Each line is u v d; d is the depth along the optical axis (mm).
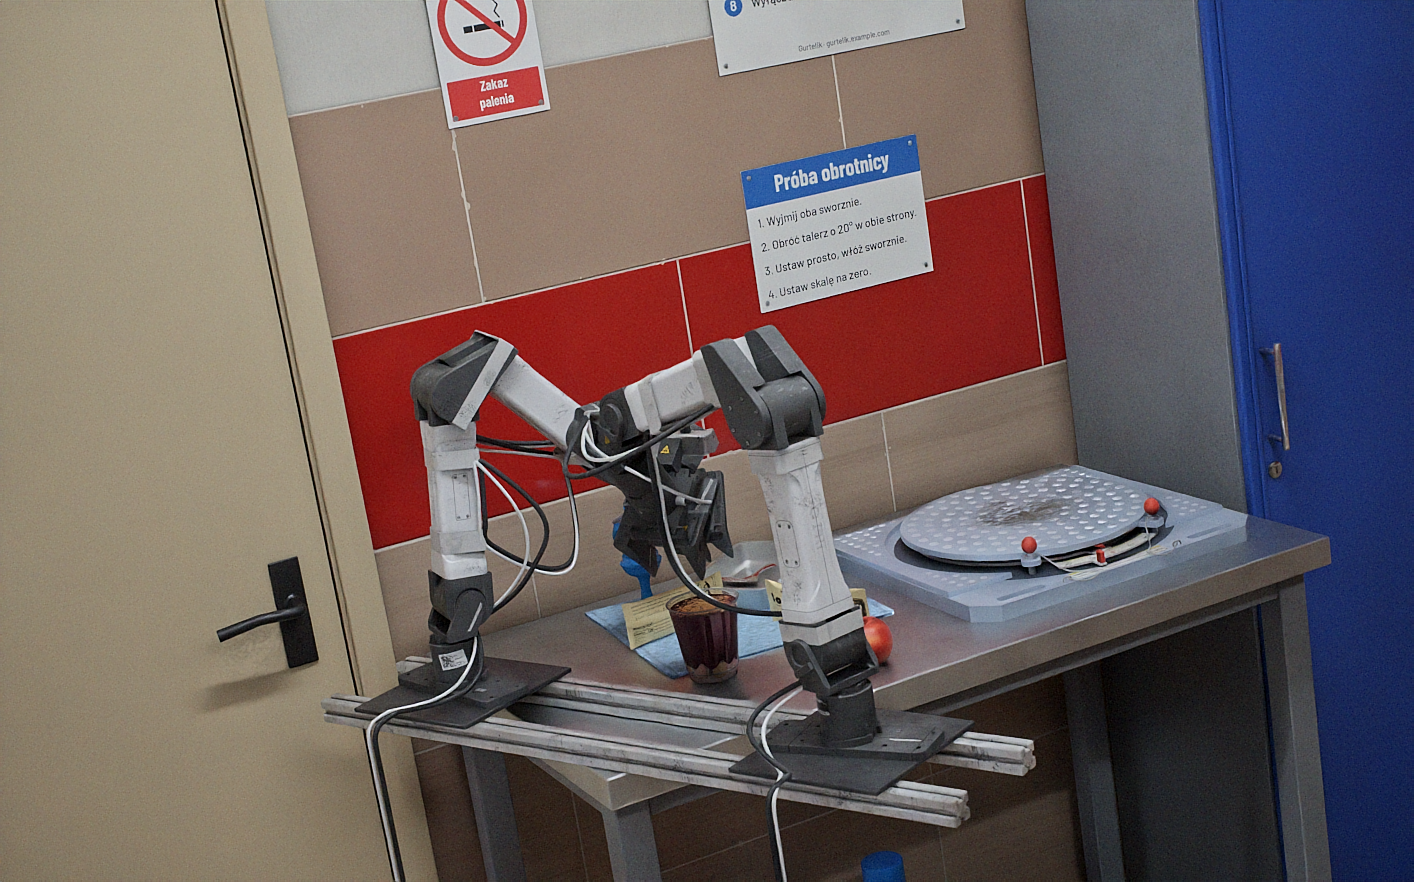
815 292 3292
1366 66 3162
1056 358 3512
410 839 3114
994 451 3484
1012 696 3572
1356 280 3214
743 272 3235
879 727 2426
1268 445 3185
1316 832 3108
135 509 2884
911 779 3506
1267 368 3162
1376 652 3342
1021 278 3459
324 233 2941
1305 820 3095
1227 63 3049
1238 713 3337
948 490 3456
